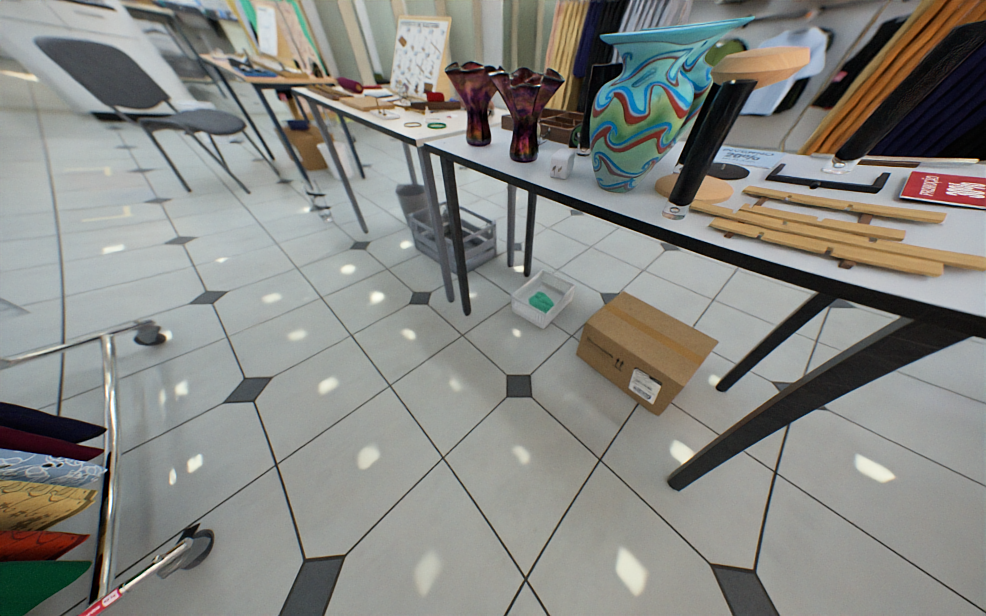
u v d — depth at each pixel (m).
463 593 0.797
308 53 3.354
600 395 1.197
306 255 1.958
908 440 1.124
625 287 1.718
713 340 1.115
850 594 0.844
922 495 1.011
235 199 2.558
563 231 2.220
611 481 0.974
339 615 0.784
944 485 1.037
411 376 1.261
